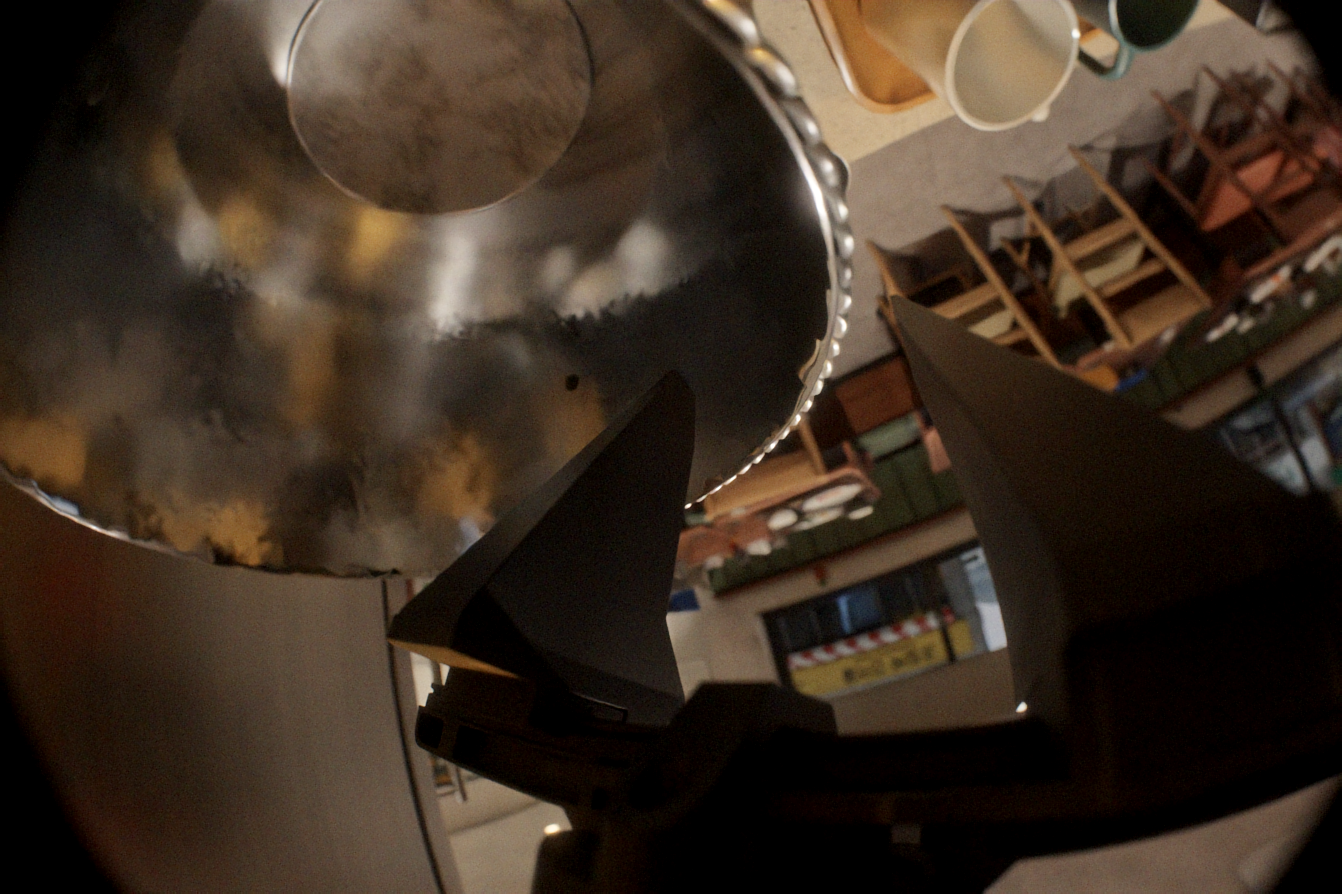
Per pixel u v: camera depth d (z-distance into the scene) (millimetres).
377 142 184
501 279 232
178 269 105
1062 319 1898
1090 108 1045
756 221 99
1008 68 159
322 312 184
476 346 222
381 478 187
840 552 2615
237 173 125
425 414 206
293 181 164
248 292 145
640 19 67
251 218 141
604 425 196
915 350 69
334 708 238
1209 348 1630
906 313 78
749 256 114
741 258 120
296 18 104
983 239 1676
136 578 153
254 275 148
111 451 80
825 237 65
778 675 2786
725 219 120
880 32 167
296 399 166
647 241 178
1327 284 1121
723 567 2915
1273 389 1510
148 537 92
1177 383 1733
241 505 134
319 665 244
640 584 93
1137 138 1150
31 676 71
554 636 73
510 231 240
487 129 202
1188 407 1753
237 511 132
